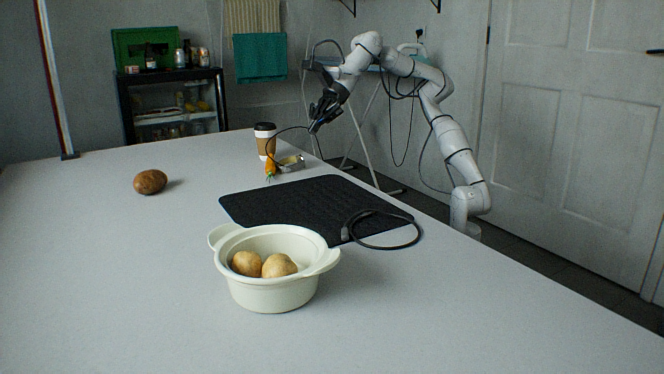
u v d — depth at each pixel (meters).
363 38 1.175
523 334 0.502
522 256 2.019
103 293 0.594
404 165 2.961
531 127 2.014
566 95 1.815
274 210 0.869
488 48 2.141
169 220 0.835
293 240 0.649
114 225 0.814
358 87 3.285
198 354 0.481
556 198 1.958
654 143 1.521
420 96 1.385
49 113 2.447
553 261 1.964
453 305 0.564
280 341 0.503
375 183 2.767
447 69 2.425
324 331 0.520
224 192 0.979
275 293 0.533
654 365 0.436
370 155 3.320
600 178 1.749
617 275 1.745
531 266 1.930
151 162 1.216
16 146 2.400
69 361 0.461
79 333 0.509
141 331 0.517
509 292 0.587
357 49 1.173
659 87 1.466
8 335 0.497
